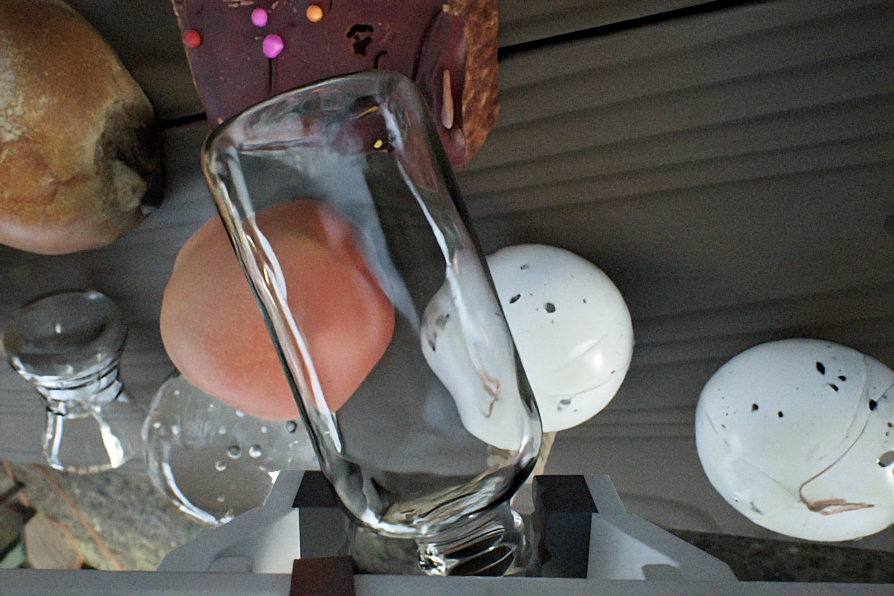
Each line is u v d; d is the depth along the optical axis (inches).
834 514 8.16
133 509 86.12
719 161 8.25
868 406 7.72
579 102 8.45
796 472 8.02
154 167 11.14
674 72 7.88
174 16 9.82
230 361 8.63
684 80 7.89
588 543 5.11
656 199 8.80
